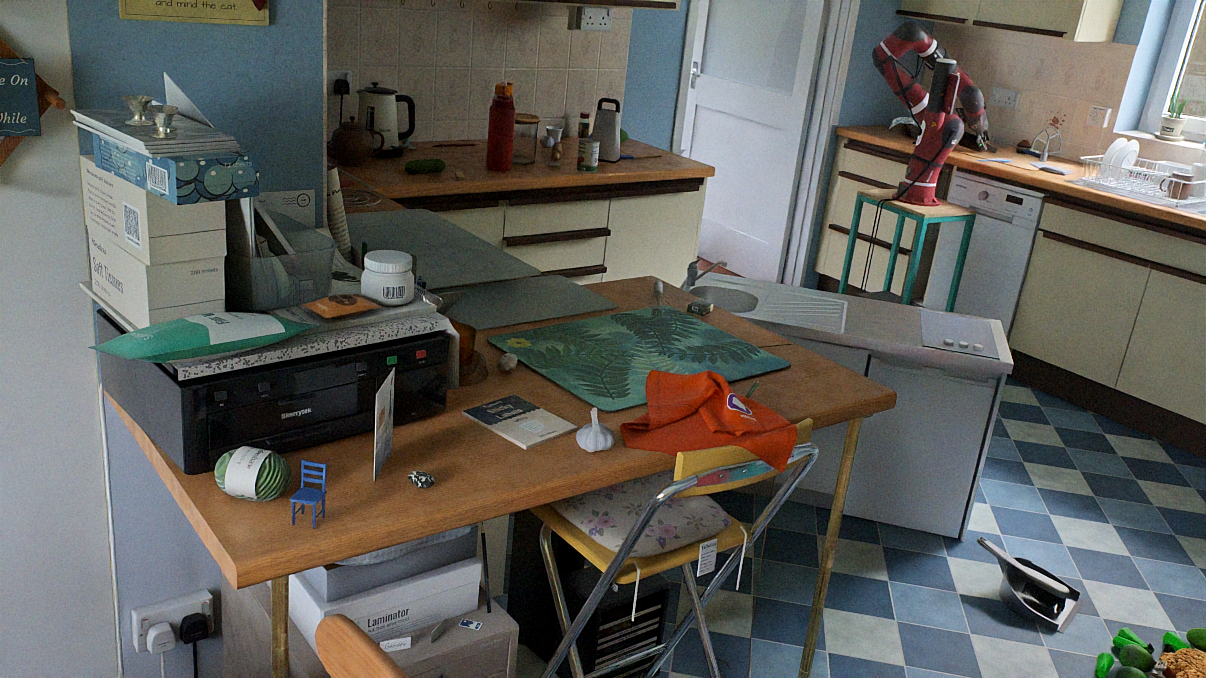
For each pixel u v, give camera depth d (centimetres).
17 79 159.9
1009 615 305.1
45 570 194.3
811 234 551.6
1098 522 362.7
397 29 378.1
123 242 157.2
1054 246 452.0
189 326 148.5
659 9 405.5
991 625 299.5
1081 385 456.4
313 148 195.8
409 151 381.0
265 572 138.8
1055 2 466.9
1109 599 318.4
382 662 125.2
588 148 374.0
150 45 173.6
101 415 184.7
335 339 164.7
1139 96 487.2
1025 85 515.3
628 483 214.6
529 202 362.5
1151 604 318.3
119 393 170.6
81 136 172.3
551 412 187.9
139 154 147.1
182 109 162.2
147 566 205.4
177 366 149.8
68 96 169.6
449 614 181.2
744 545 207.6
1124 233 427.7
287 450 162.6
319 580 167.3
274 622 154.5
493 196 358.3
